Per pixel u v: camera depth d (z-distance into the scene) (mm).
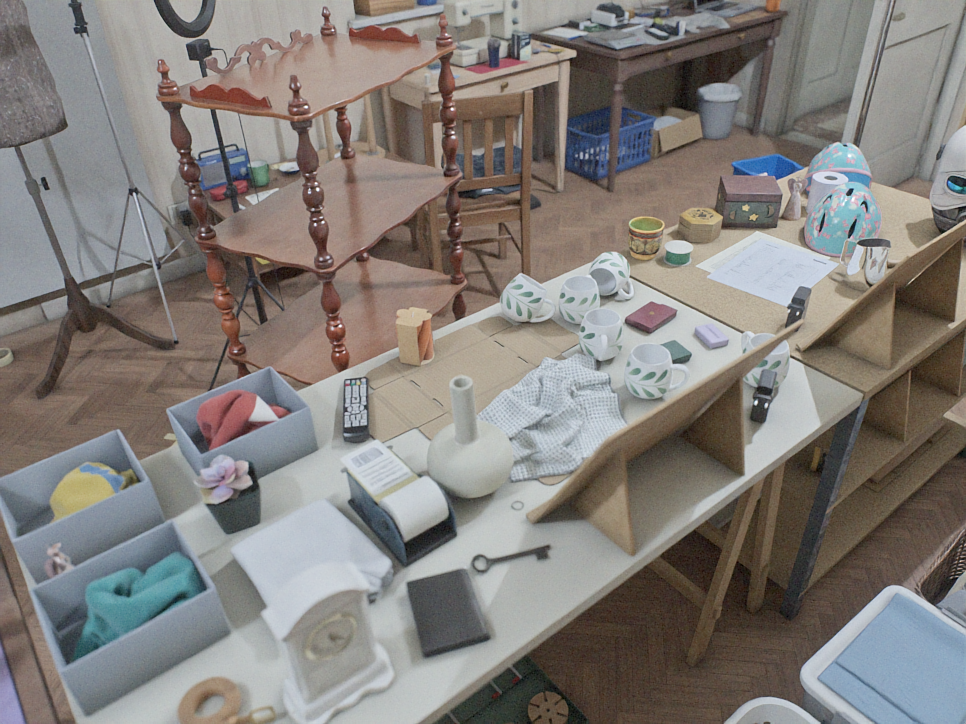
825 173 2169
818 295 1822
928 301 1737
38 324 3275
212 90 1647
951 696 1519
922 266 1689
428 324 1608
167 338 3068
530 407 1448
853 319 1592
